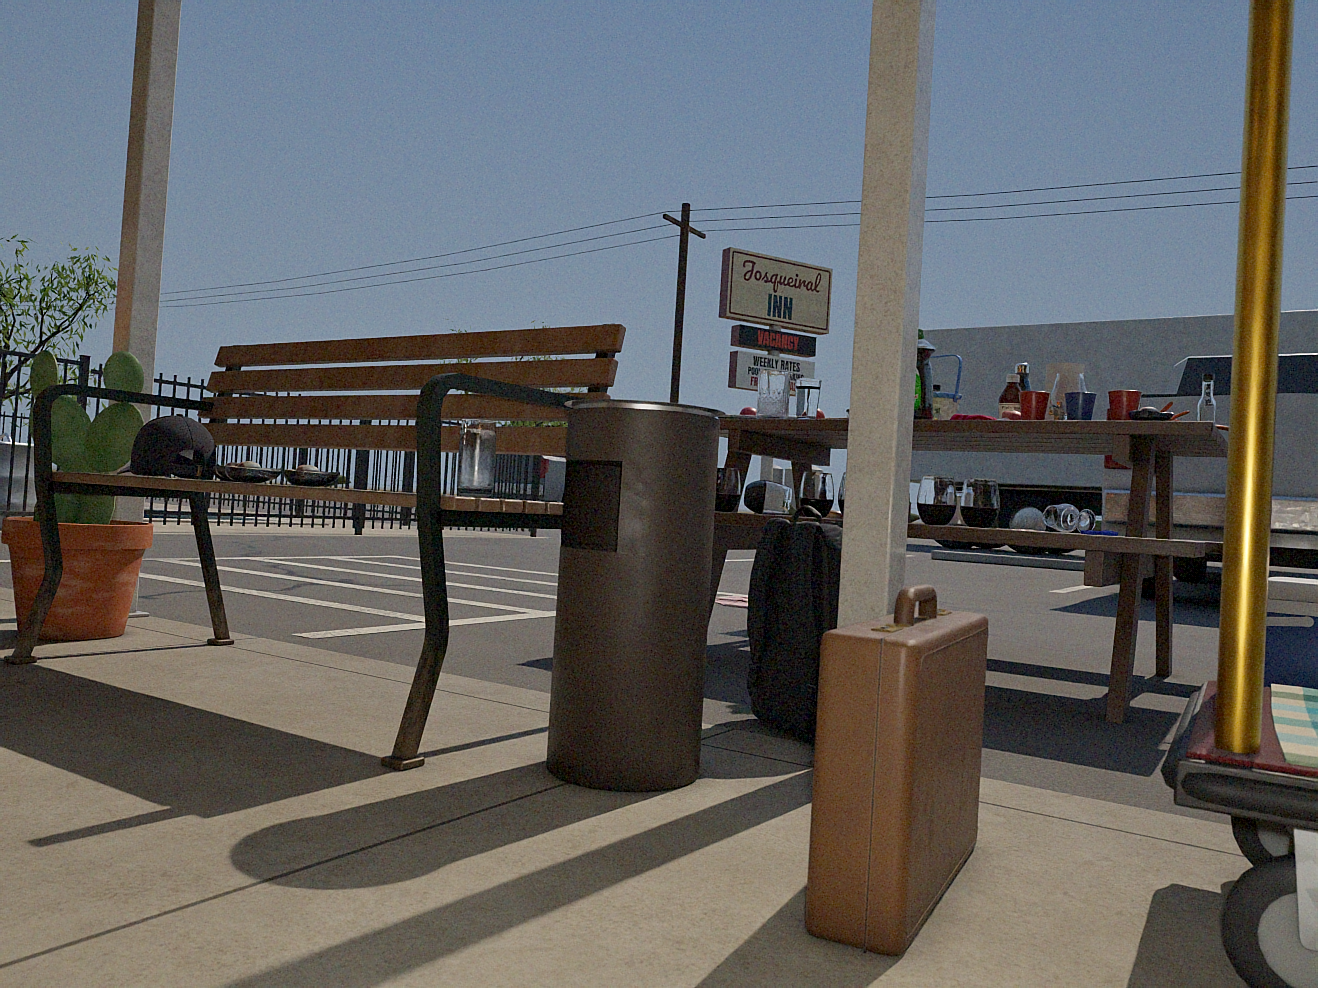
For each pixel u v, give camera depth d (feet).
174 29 10.220
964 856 4.180
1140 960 3.385
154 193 10.110
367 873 3.732
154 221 10.121
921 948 3.373
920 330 9.521
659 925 3.429
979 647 4.296
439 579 5.329
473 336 7.151
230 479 6.844
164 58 10.143
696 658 5.192
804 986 3.049
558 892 3.663
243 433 8.189
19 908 3.256
